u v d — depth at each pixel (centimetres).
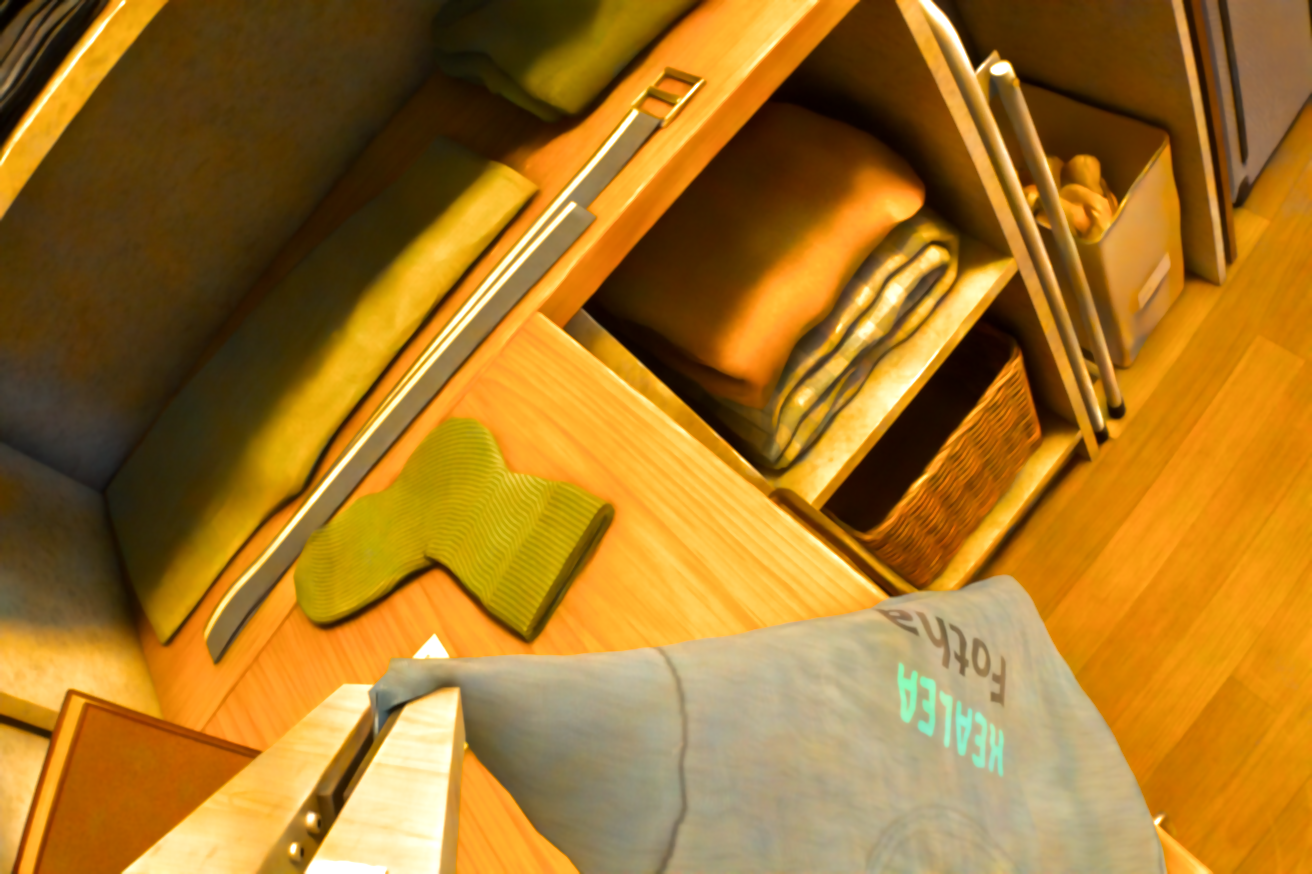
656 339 96.5
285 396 69.5
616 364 71.2
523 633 50.3
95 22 42.2
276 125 83.2
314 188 88.8
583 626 49.8
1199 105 100.7
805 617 43.4
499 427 59.6
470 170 72.6
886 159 86.4
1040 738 32.5
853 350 91.5
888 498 132.9
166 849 10.0
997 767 29.4
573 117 68.7
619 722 17.0
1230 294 127.8
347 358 68.0
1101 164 123.9
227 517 71.6
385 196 78.9
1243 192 127.5
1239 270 128.3
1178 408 126.1
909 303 94.0
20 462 80.1
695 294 86.0
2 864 45.9
